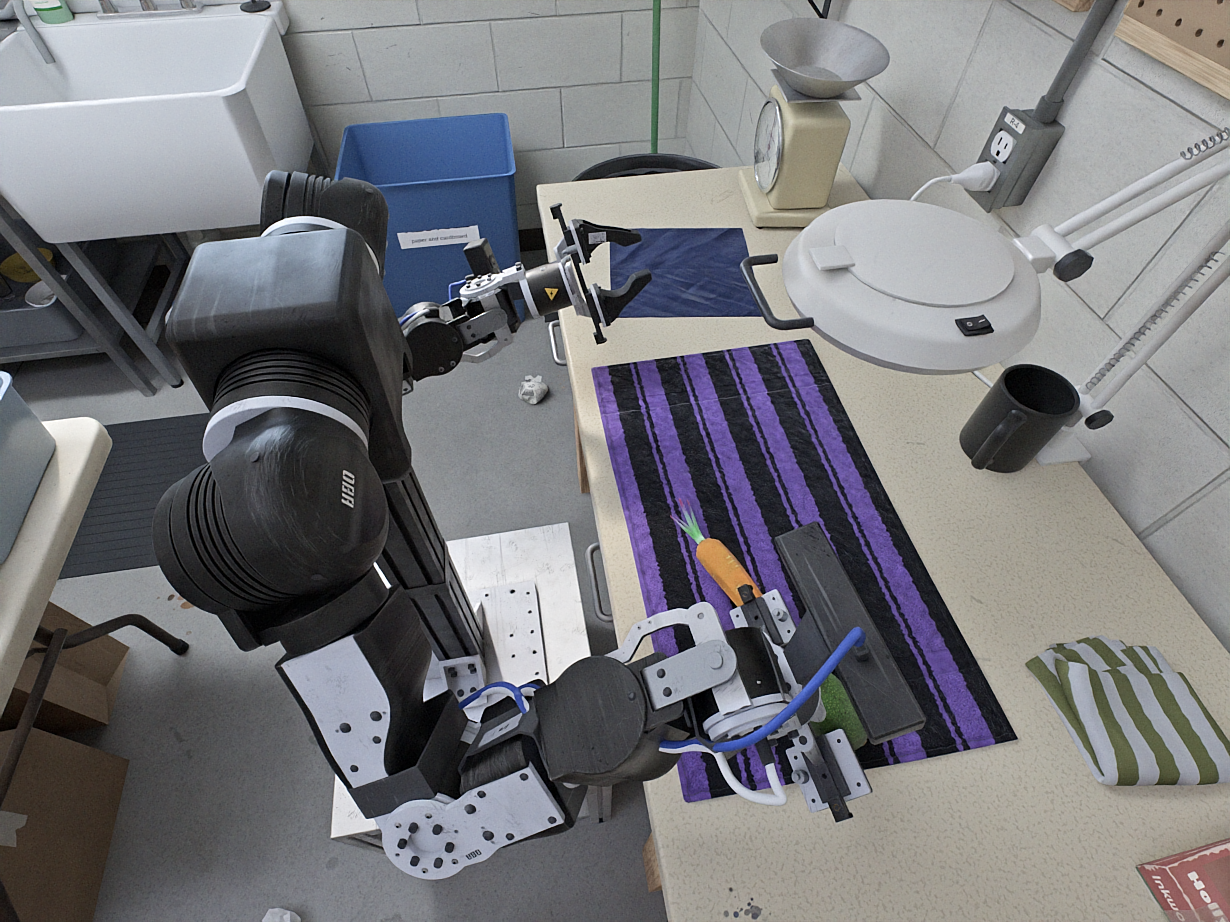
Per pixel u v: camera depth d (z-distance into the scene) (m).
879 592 0.632
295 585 0.344
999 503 0.701
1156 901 0.473
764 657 0.375
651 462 0.734
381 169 2.059
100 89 1.723
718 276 0.955
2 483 0.843
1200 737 0.531
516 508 1.751
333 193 0.526
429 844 0.394
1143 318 0.610
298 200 0.516
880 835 0.506
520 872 1.229
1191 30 0.568
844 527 0.679
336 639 0.370
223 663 1.486
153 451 1.876
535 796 0.375
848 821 0.512
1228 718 0.560
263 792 1.318
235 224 1.614
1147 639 0.605
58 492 0.908
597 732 0.362
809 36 0.954
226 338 0.392
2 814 1.040
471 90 2.000
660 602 0.626
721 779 0.528
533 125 2.119
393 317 0.522
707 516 0.688
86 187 1.478
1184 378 0.632
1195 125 0.592
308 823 1.282
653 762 0.392
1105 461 0.734
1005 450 0.697
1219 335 0.595
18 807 1.072
